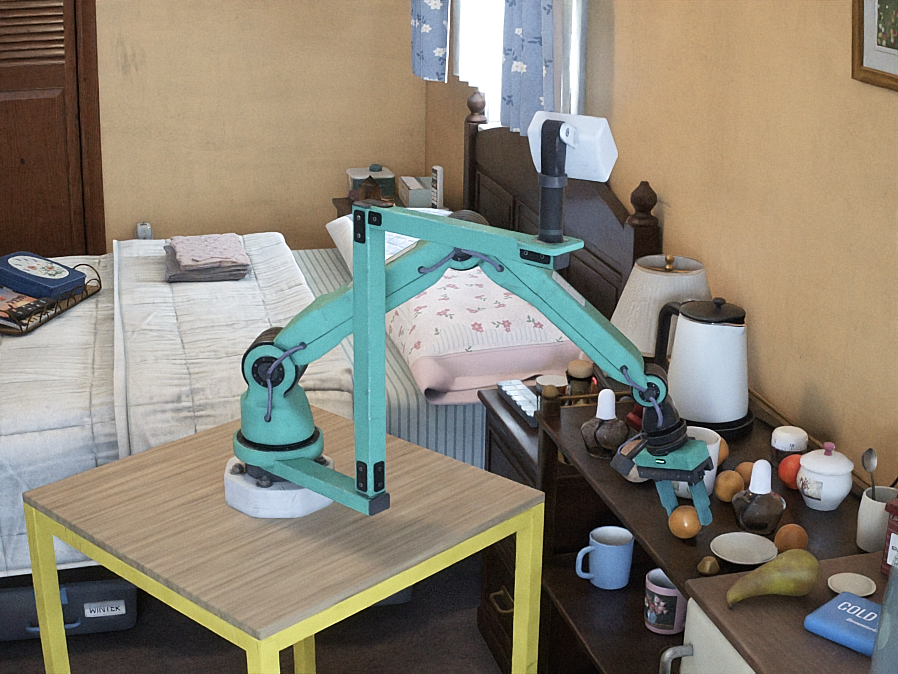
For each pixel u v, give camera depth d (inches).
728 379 92.57
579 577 99.28
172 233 199.67
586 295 134.46
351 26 197.23
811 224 94.16
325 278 155.57
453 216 74.33
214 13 191.04
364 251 68.58
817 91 91.74
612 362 75.00
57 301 136.62
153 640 122.77
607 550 96.22
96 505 78.76
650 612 91.34
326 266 160.45
